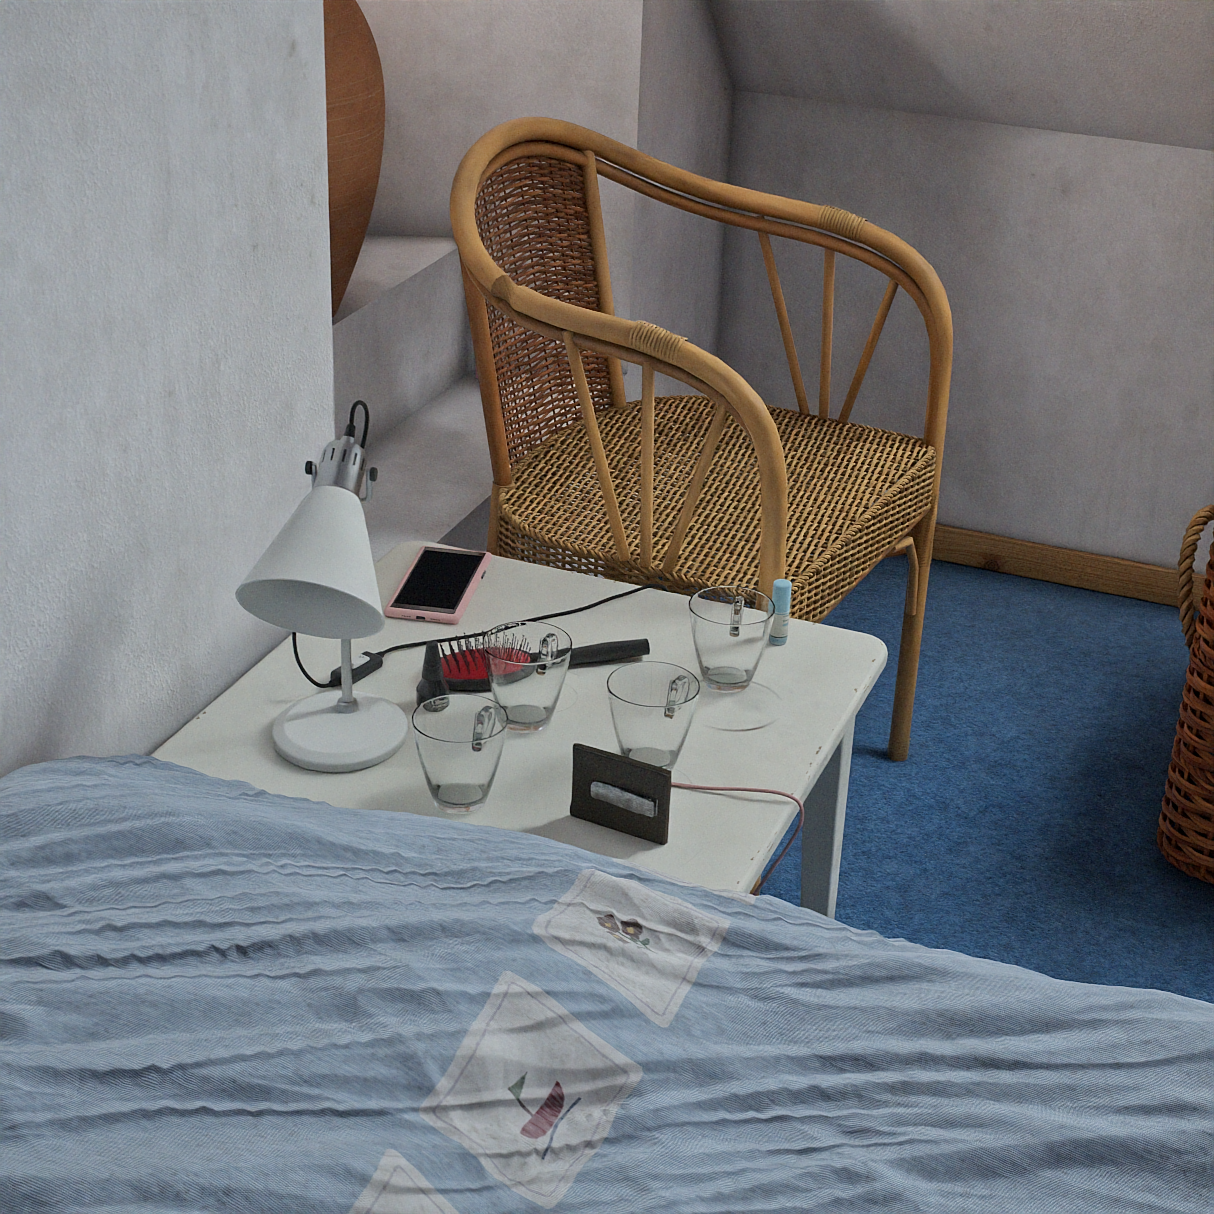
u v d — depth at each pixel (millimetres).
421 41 2710
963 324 3135
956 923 2440
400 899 1405
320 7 1927
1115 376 3081
